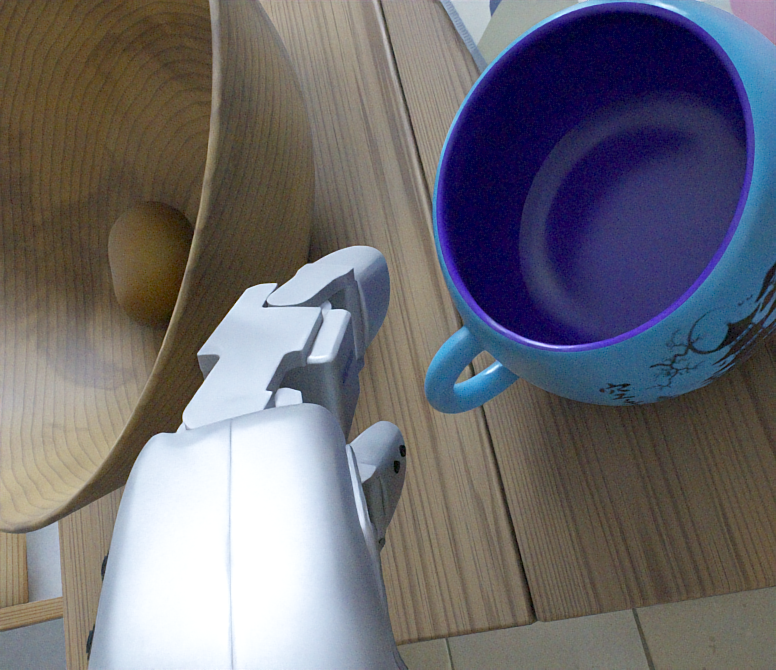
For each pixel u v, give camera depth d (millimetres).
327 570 75
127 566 76
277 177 223
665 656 892
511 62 186
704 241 201
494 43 264
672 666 886
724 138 199
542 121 225
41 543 867
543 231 235
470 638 1080
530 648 1014
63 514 221
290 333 130
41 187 369
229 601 71
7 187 361
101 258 379
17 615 744
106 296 375
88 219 379
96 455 305
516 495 242
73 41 340
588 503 225
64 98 357
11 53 338
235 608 71
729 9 209
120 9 327
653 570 210
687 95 204
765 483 193
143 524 81
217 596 72
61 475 288
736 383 200
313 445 92
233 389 111
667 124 211
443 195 194
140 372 351
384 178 299
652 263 210
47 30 335
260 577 74
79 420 331
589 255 224
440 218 193
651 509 212
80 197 377
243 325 136
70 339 363
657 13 158
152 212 338
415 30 296
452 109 278
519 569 240
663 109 211
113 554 79
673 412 211
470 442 257
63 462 300
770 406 194
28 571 843
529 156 232
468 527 254
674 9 156
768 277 149
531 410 242
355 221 308
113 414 334
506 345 177
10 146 358
